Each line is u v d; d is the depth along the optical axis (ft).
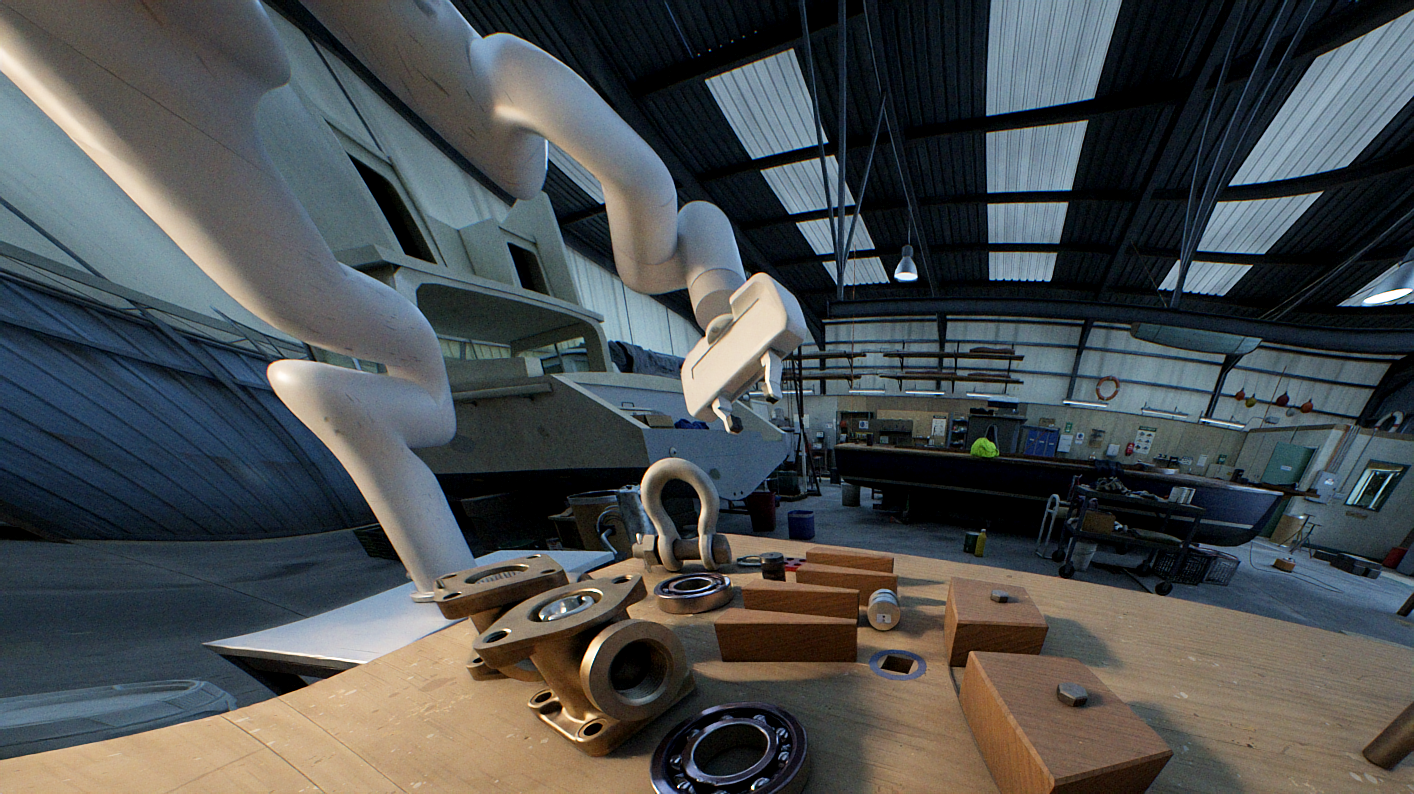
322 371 1.083
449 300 8.538
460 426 7.849
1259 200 14.674
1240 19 9.169
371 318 1.115
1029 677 0.639
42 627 5.594
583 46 11.689
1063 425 32.609
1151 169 13.917
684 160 16.264
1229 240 16.936
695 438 8.461
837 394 36.970
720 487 9.735
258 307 0.984
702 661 0.872
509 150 0.874
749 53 11.835
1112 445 31.886
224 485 12.513
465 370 7.052
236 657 1.193
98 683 4.345
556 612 0.588
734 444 9.811
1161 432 30.305
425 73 0.815
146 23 0.850
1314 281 17.524
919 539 13.442
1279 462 21.719
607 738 0.593
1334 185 13.483
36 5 0.802
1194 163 13.720
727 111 13.909
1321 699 0.866
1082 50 11.072
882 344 33.794
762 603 1.019
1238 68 11.145
